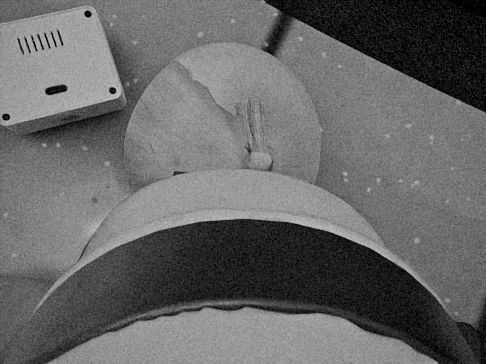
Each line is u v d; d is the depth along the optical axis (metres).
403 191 0.269
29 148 0.252
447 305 0.268
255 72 0.203
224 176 0.122
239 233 0.073
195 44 0.264
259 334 0.055
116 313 0.062
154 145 0.199
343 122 0.269
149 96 0.205
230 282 0.063
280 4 0.343
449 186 0.272
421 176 0.271
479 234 0.272
